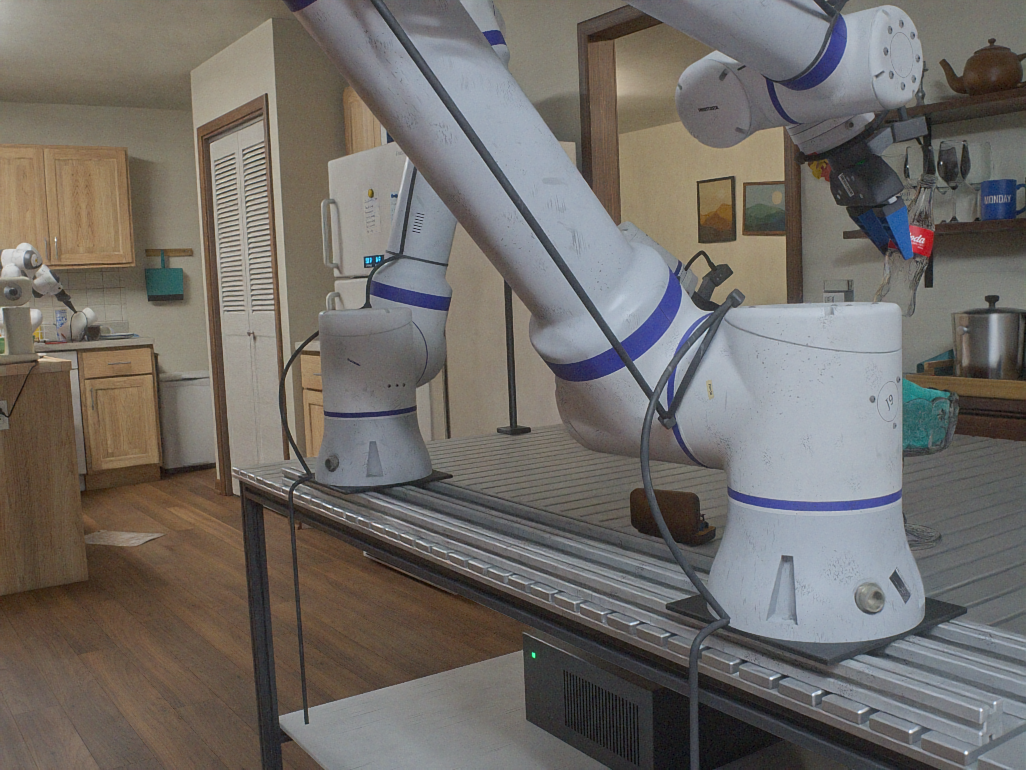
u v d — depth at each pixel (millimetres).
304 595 3835
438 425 3620
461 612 3563
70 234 6202
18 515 3976
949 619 908
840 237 2987
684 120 1122
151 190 6780
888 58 957
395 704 2218
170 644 3331
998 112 2504
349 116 4826
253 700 2842
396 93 823
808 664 860
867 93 970
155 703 2838
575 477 1834
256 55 4872
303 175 4823
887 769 791
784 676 886
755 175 7709
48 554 4050
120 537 4865
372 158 3789
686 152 8284
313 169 4850
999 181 2393
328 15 785
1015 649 838
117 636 3426
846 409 853
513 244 909
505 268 939
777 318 861
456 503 1515
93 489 6185
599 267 934
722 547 947
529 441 2284
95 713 2777
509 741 2013
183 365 6982
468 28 829
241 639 3360
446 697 2246
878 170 1164
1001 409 2163
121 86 5993
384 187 3732
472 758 1945
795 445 864
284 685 2946
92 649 3302
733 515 929
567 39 3941
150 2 4327
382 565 4219
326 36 803
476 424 3712
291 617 3576
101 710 2797
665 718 1777
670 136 8417
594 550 1210
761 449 885
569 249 915
